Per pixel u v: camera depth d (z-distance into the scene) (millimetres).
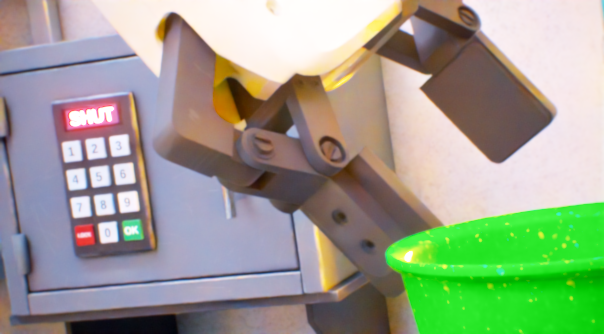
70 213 1439
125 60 1405
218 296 1399
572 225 318
